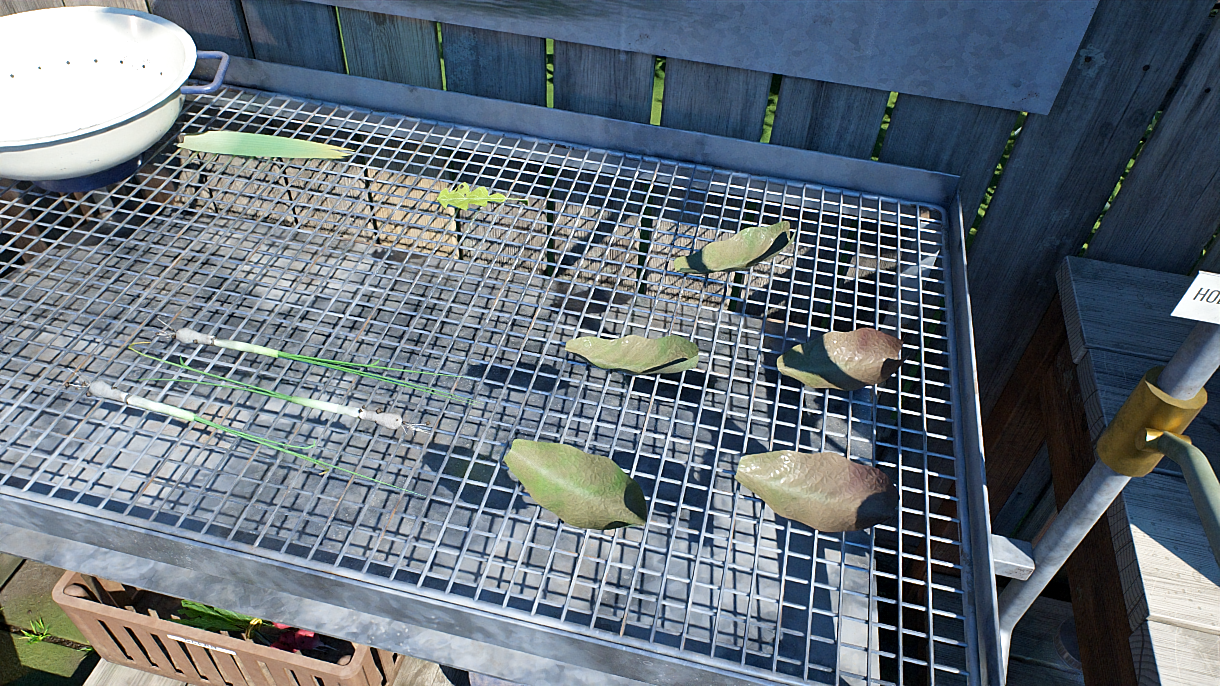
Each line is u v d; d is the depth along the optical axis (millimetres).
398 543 756
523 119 978
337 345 973
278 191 1218
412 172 1140
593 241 1149
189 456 819
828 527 626
